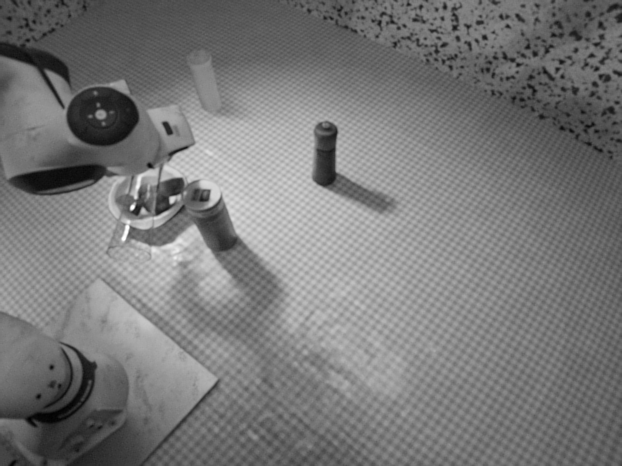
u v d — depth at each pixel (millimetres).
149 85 1101
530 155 976
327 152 836
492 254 852
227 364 752
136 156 487
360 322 786
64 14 1240
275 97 1072
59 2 1208
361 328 781
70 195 932
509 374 737
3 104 427
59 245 871
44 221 900
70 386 550
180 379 730
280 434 695
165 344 760
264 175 953
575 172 953
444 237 872
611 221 888
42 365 397
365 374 741
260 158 977
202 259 852
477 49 996
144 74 1123
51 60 451
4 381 366
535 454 669
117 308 793
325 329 780
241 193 930
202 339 774
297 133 1013
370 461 674
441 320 787
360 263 845
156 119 570
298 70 1120
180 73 1121
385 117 1035
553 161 968
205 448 685
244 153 984
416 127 1018
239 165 967
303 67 1126
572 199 916
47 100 443
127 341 763
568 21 804
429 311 796
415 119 1031
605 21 769
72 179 461
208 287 823
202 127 1025
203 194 717
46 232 887
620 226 882
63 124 414
